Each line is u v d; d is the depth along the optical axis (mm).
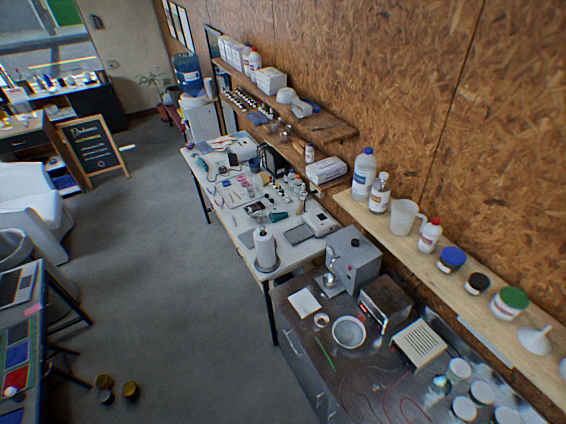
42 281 1850
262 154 2334
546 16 694
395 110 1186
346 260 1476
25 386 1399
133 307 2538
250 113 2217
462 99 937
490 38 809
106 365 2199
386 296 1407
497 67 820
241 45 2023
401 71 1095
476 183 999
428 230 1074
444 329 1387
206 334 2344
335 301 1570
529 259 938
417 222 1259
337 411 1355
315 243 1801
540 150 803
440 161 1091
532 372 826
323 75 1507
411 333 1337
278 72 1758
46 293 1867
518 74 784
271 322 2012
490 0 778
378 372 1312
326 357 1366
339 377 1303
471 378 1282
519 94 798
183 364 2185
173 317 2458
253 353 2225
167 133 4776
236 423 1910
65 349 2132
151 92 5103
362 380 1291
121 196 3642
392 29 1063
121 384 2101
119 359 2227
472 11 823
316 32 1432
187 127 3633
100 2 4153
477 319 942
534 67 749
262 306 2503
